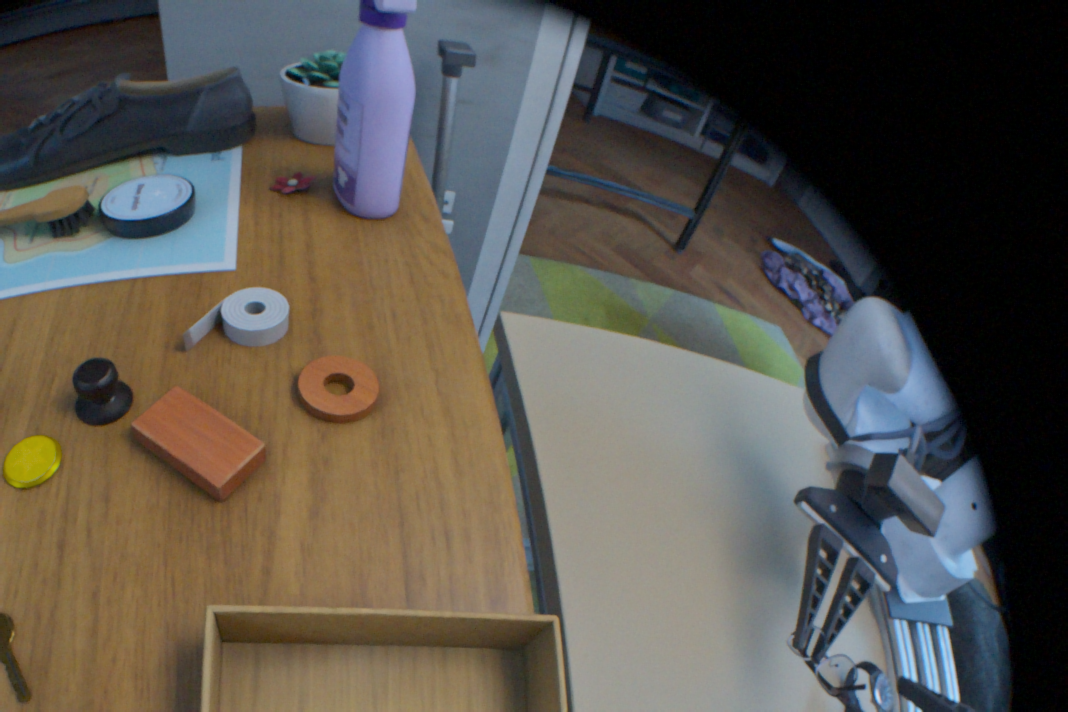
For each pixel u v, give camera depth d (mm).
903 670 456
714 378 569
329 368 371
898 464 285
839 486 385
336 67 372
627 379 561
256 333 374
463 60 392
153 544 352
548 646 298
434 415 373
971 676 813
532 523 583
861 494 361
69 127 400
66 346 390
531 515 585
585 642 493
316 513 356
